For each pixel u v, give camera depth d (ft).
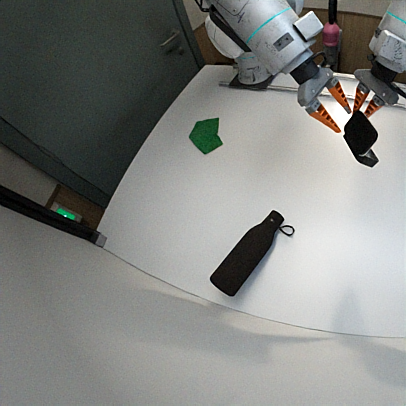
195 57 3.583
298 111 2.665
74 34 1.214
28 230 0.521
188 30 3.138
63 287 0.363
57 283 0.355
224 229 1.769
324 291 1.603
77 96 1.474
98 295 0.494
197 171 2.048
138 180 1.862
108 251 1.363
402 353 1.002
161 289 1.116
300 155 2.311
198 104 2.587
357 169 2.291
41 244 0.511
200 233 1.705
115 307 0.496
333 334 1.359
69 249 0.738
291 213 1.950
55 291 0.310
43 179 1.163
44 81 1.018
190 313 0.902
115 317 0.429
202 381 0.350
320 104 1.231
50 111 1.155
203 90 2.750
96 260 0.897
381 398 0.469
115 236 1.472
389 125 2.688
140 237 1.544
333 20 3.683
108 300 0.512
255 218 1.874
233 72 2.713
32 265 0.320
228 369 0.472
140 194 1.781
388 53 1.031
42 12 0.778
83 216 1.725
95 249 1.142
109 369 0.206
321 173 2.219
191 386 0.308
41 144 1.092
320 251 1.789
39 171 1.112
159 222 1.673
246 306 1.439
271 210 1.939
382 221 2.003
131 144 2.517
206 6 1.815
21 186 0.898
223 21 0.985
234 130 2.403
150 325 0.528
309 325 1.432
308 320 1.454
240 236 1.760
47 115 1.126
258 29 0.913
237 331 0.905
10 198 0.554
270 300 1.501
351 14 4.187
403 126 2.706
